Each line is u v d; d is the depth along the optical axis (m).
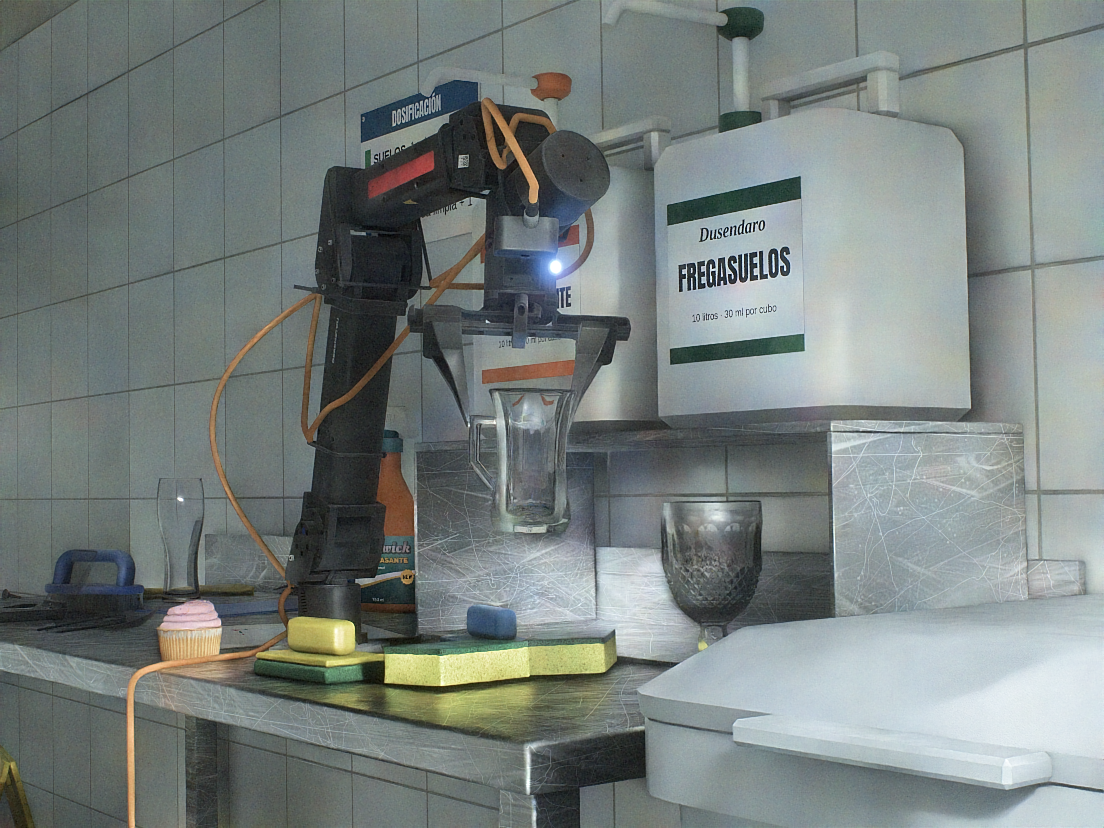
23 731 3.469
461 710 1.187
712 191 1.462
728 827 0.947
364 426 1.549
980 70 1.505
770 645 0.950
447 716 1.157
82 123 3.245
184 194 2.861
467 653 1.317
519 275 1.266
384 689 1.317
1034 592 1.432
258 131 2.642
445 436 2.200
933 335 1.421
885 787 0.831
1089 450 1.408
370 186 1.488
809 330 1.366
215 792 2.673
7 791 2.891
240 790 2.664
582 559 1.902
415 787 2.248
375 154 2.346
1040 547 1.447
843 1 1.640
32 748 3.425
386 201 1.460
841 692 0.874
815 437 1.437
